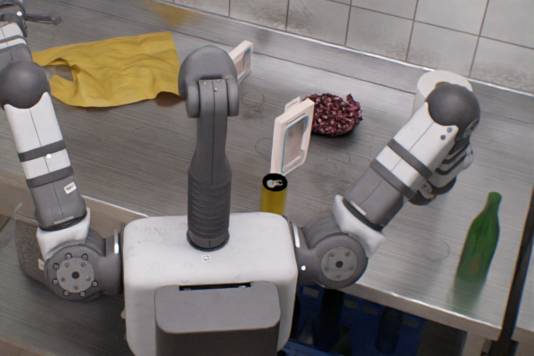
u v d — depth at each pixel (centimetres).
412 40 235.5
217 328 144.6
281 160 216.7
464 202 216.1
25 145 157.8
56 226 159.7
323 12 240.3
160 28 260.8
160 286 154.9
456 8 225.7
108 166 223.1
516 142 230.2
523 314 191.8
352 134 231.7
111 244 164.4
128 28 260.6
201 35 257.2
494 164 224.8
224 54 143.8
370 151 227.5
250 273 155.5
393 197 161.4
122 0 260.2
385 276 200.9
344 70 246.4
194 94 139.6
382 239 163.6
